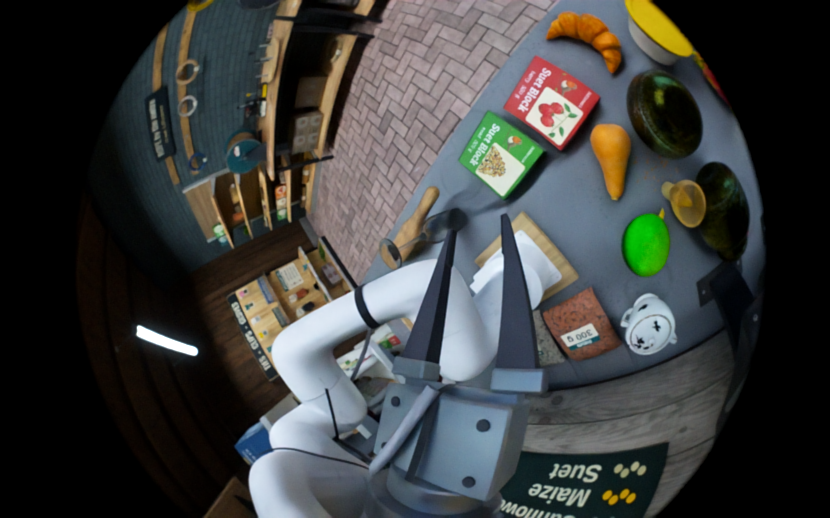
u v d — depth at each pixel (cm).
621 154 17.9
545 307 43.3
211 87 79.9
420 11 79.9
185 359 155.1
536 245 38.1
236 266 273.2
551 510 13.4
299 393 20.9
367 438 81.9
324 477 9.2
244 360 220.9
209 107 95.3
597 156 21.8
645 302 22.2
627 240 21.0
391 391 10.8
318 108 173.9
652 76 6.2
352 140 191.4
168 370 102.3
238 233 267.4
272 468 7.3
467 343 23.0
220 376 187.6
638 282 25.9
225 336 219.5
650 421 14.4
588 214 29.6
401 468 7.7
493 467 5.6
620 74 13.4
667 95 5.8
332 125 202.7
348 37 105.6
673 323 16.3
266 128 141.7
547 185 33.0
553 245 36.2
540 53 20.6
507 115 31.5
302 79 127.4
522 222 38.3
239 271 272.9
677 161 13.0
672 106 6.1
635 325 22.4
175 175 109.3
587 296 33.5
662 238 15.9
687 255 16.2
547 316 42.0
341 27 112.9
